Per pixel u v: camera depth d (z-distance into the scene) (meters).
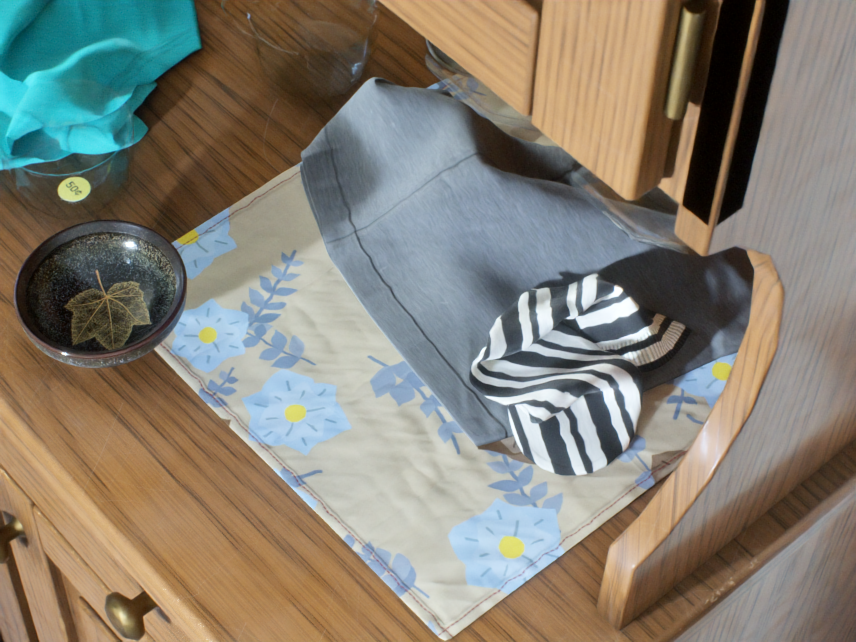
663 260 1.053
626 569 0.890
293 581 0.945
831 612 1.196
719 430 0.868
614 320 1.035
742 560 0.960
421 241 1.063
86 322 1.029
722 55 0.631
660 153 0.676
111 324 1.029
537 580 0.950
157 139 1.131
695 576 0.954
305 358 1.031
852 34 0.666
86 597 1.226
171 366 1.025
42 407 1.006
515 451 0.997
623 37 0.635
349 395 1.016
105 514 0.966
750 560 0.961
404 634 0.928
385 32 1.194
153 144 1.128
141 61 1.157
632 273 1.056
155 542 0.956
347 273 1.063
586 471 0.989
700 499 0.885
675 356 1.034
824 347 0.870
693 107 0.659
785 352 0.836
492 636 0.929
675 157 0.684
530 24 0.675
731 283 1.059
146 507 0.969
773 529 0.972
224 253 1.075
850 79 0.691
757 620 1.072
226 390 1.016
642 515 0.894
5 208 1.093
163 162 1.119
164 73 1.166
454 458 0.993
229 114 1.145
